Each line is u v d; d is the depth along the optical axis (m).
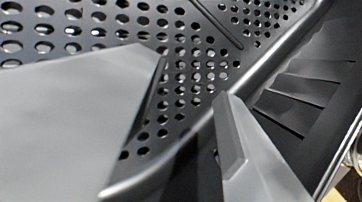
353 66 0.085
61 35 0.086
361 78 0.076
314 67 0.102
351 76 0.081
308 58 0.118
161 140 0.107
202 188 0.080
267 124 0.085
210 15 0.121
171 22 0.110
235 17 0.133
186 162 0.106
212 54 0.136
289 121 0.081
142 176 0.101
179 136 0.112
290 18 0.160
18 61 0.087
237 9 0.147
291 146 0.069
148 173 0.103
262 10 0.144
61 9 0.086
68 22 0.087
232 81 0.131
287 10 0.159
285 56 0.143
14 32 0.086
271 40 0.149
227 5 0.129
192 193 0.082
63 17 0.086
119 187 0.096
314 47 0.119
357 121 0.063
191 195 0.081
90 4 0.091
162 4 0.108
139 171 0.101
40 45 0.091
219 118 0.053
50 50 0.093
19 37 0.079
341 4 0.159
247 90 0.131
